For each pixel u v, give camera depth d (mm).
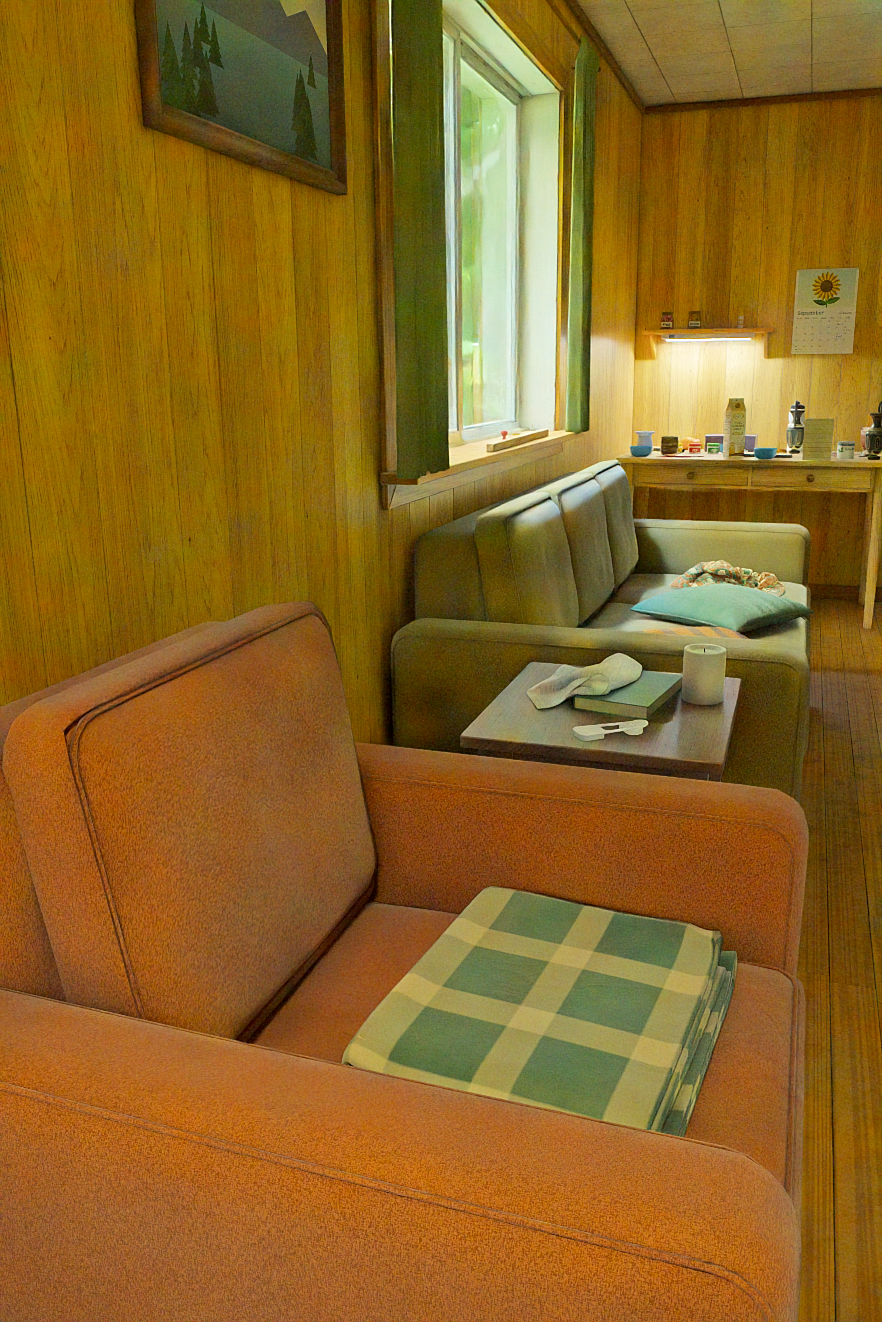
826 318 4933
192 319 1514
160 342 1443
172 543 1510
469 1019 1054
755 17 3691
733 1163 711
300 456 1871
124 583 1408
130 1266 800
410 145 1992
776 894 1287
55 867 921
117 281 1344
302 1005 1197
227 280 1594
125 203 1346
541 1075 967
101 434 1338
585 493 2937
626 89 4512
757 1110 1014
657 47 4037
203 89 1483
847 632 4589
